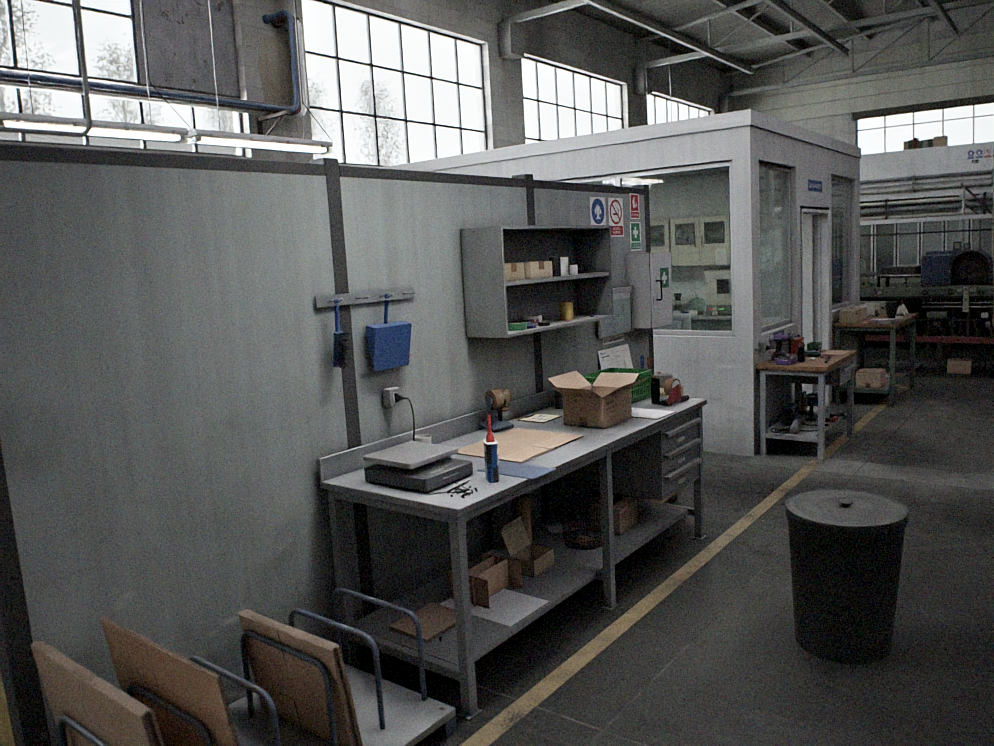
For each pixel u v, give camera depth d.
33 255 2.412
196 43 7.346
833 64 16.353
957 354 11.379
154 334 2.748
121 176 2.625
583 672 3.313
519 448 3.684
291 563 3.271
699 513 4.740
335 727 2.625
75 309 2.525
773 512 5.150
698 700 3.050
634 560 4.492
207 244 2.898
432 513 2.986
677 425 4.427
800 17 11.067
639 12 12.986
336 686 2.611
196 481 2.904
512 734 2.902
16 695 2.415
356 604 3.574
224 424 2.990
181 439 2.849
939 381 9.365
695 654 3.403
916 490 5.403
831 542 3.164
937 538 4.519
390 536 3.732
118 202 2.622
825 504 3.378
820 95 16.609
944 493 5.300
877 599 3.173
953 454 6.226
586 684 3.218
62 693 2.313
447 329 3.995
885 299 10.913
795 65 16.825
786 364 6.287
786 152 6.904
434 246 3.891
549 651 3.509
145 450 2.739
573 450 3.637
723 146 6.307
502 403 4.118
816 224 8.116
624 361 5.449
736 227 6.342
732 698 3.047
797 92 16.887
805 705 2.964
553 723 2.957
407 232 3.735
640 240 5.611
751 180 6.230
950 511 4.946
